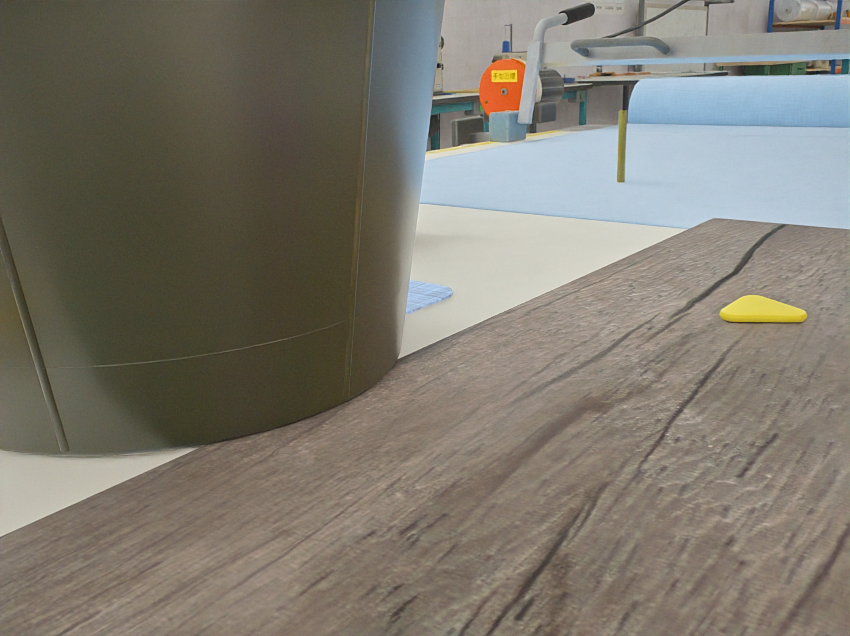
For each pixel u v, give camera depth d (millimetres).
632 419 341
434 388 381
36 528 276
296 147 301
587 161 1167
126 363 307
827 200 813
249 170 294
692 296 508
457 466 308
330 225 324
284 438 336
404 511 278
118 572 250
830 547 250
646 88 1729
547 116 1702
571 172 1066
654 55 1328
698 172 1026
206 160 285
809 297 497
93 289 293
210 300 306
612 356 413
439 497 286
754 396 360
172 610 232
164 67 268
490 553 253
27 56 258
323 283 332
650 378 383
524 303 506
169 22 263
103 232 285
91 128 270
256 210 301
